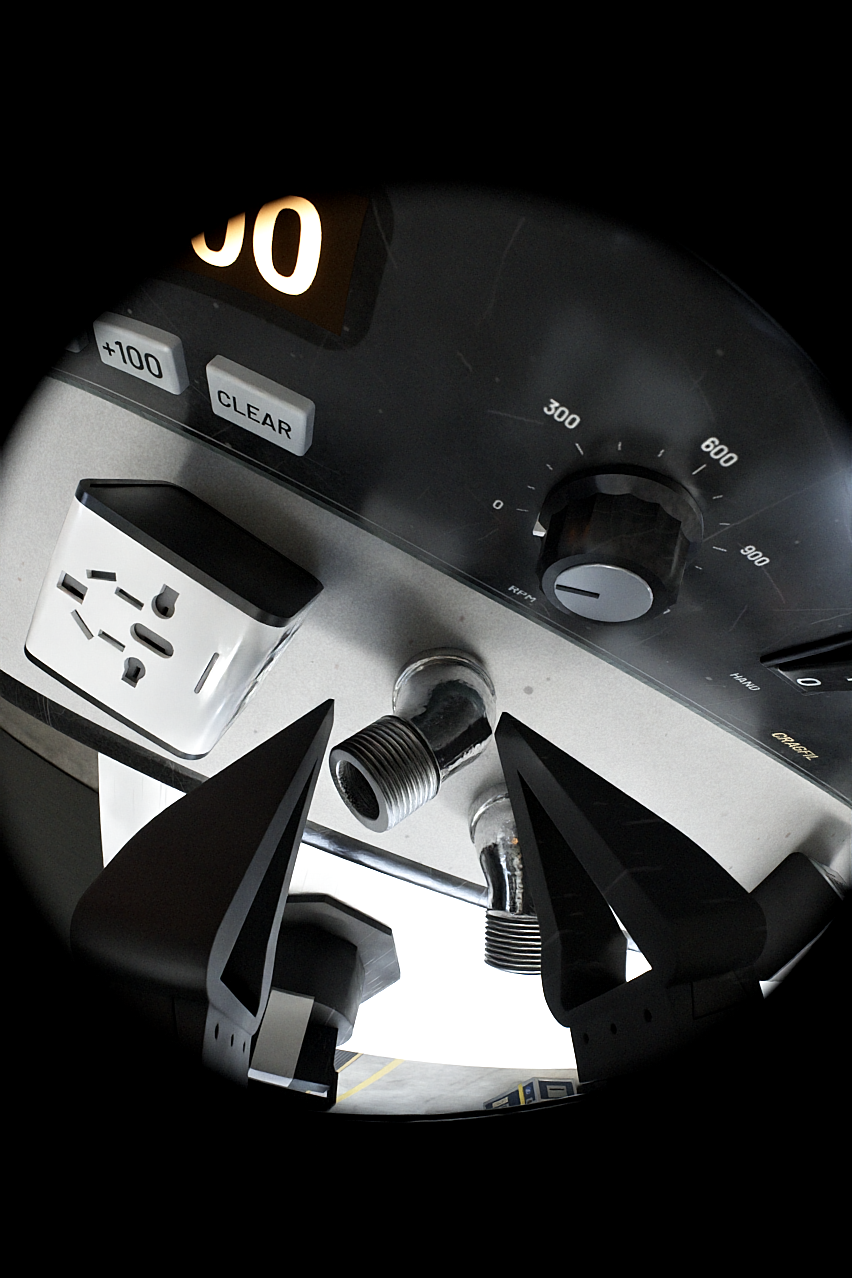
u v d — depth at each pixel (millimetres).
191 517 110
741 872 192
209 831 62
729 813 177
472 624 143
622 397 54
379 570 135
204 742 106
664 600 66
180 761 159
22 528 126
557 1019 82
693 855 71
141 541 86
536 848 99
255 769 80
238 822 66
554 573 71
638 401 54
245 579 101
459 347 57
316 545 132
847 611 69
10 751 995
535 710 155
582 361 52
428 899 408
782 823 182
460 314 52
